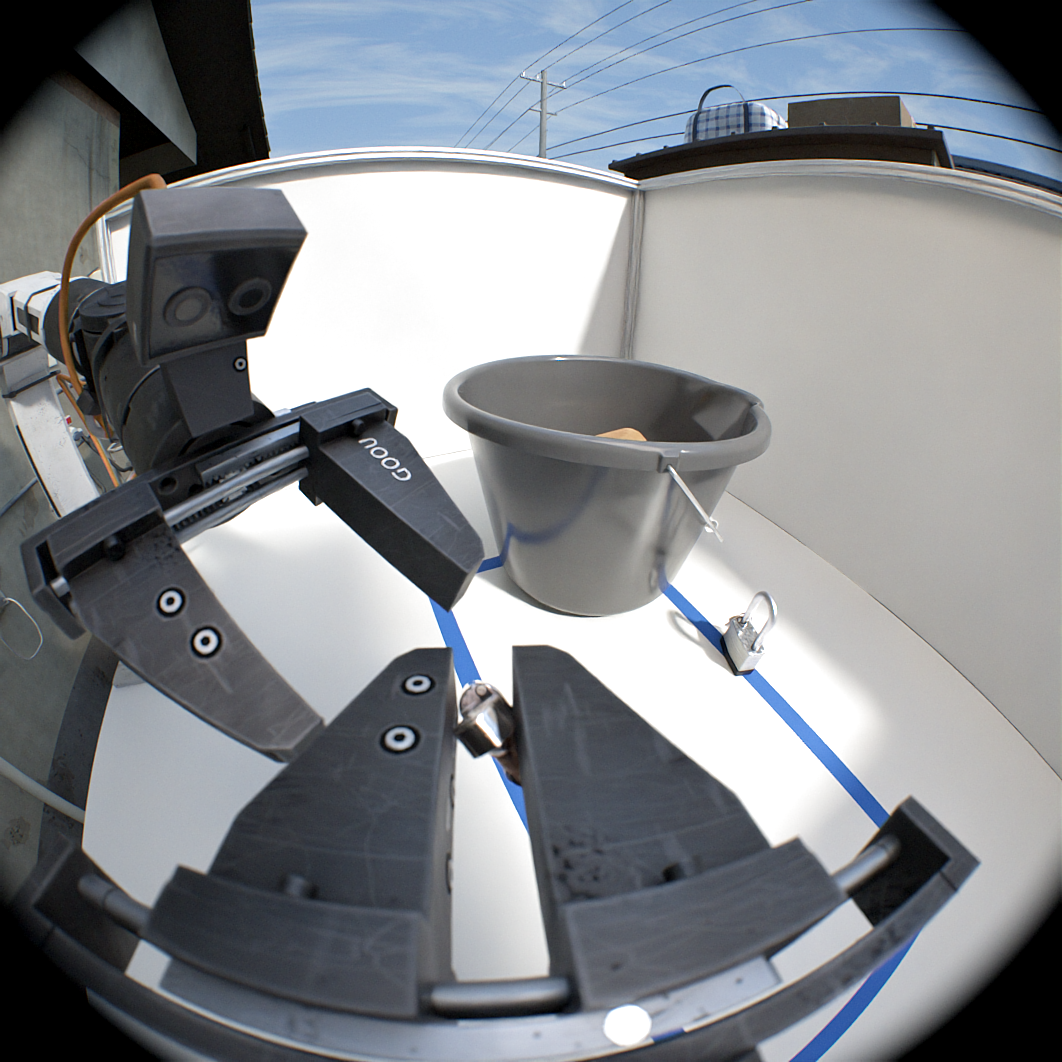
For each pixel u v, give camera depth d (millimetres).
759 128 909
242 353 89
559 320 731
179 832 172
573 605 397
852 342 378
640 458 238
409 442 142
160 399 83
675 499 289
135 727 237
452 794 67
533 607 439
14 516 445
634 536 314
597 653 383
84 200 515
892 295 299
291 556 499
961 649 289
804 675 338
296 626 393
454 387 350
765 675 346
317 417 119
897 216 241
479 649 386
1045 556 175
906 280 272
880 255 289
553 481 291
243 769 242
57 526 53
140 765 207
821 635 382
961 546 290
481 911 178
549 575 376
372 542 129
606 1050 83
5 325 82
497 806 251
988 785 155
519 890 193
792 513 552
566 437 246
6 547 401
